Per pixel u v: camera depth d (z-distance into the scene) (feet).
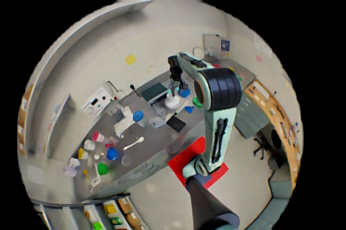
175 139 1.965
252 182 2.724
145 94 2.292
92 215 1.869
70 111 1.598
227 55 1.716
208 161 0.719
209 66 0.343
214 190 3.494
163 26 1.008
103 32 0.601
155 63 2.108
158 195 4.239
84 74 1.267
